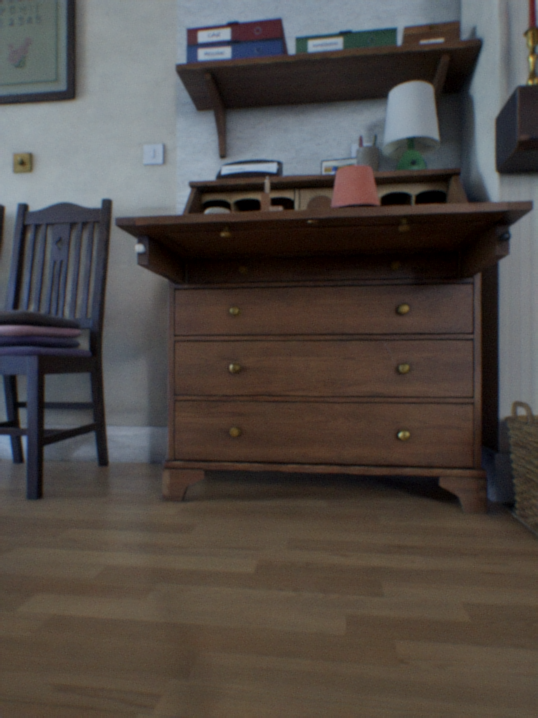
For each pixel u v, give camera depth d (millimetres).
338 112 1931
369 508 1388
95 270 1923
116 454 2024
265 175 1758
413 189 1670
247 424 1441
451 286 1368
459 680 639
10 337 1528
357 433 1399
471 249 1270
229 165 1817
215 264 1457
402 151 1837
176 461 1458
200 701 600
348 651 703
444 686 627
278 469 1414
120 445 2022
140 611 816
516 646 715
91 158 2066
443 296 1370
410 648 710
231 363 1449
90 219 1970
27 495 1479
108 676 647
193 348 1464
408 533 1186
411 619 790
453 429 1364
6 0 2111
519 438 1237
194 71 1730
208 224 1092
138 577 944
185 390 1467
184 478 1452
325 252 1362
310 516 1316
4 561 1020
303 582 923
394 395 1386
